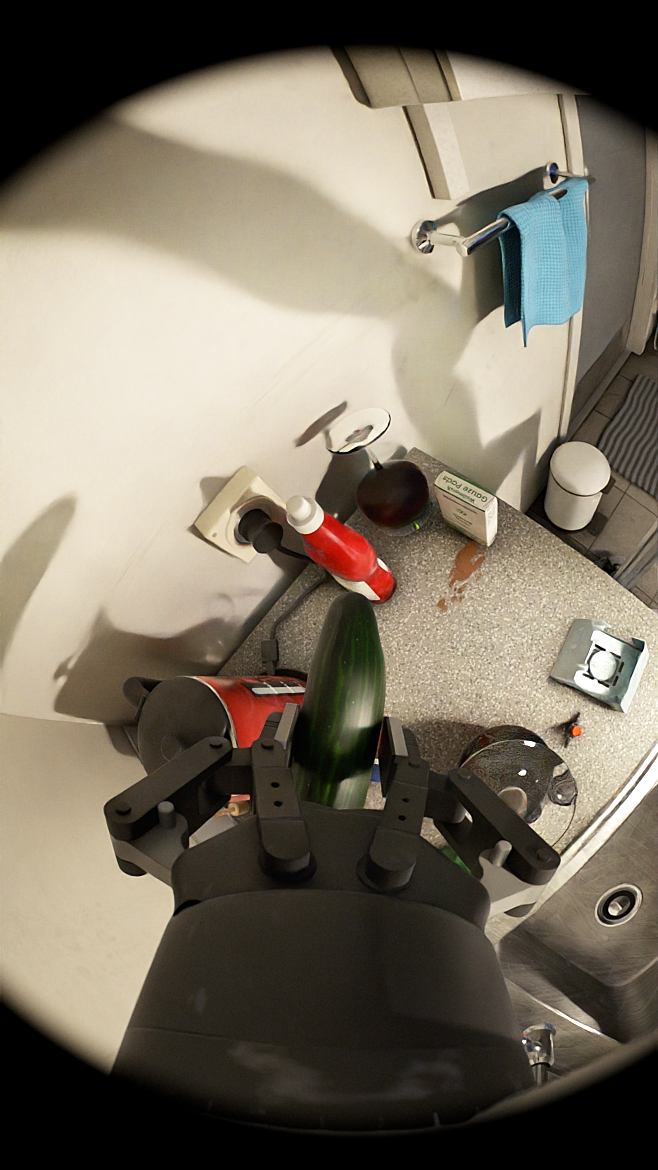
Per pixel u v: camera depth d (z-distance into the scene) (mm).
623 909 417
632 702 394
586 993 329
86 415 249
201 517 404
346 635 175
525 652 455
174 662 519
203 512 405
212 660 584
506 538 501
